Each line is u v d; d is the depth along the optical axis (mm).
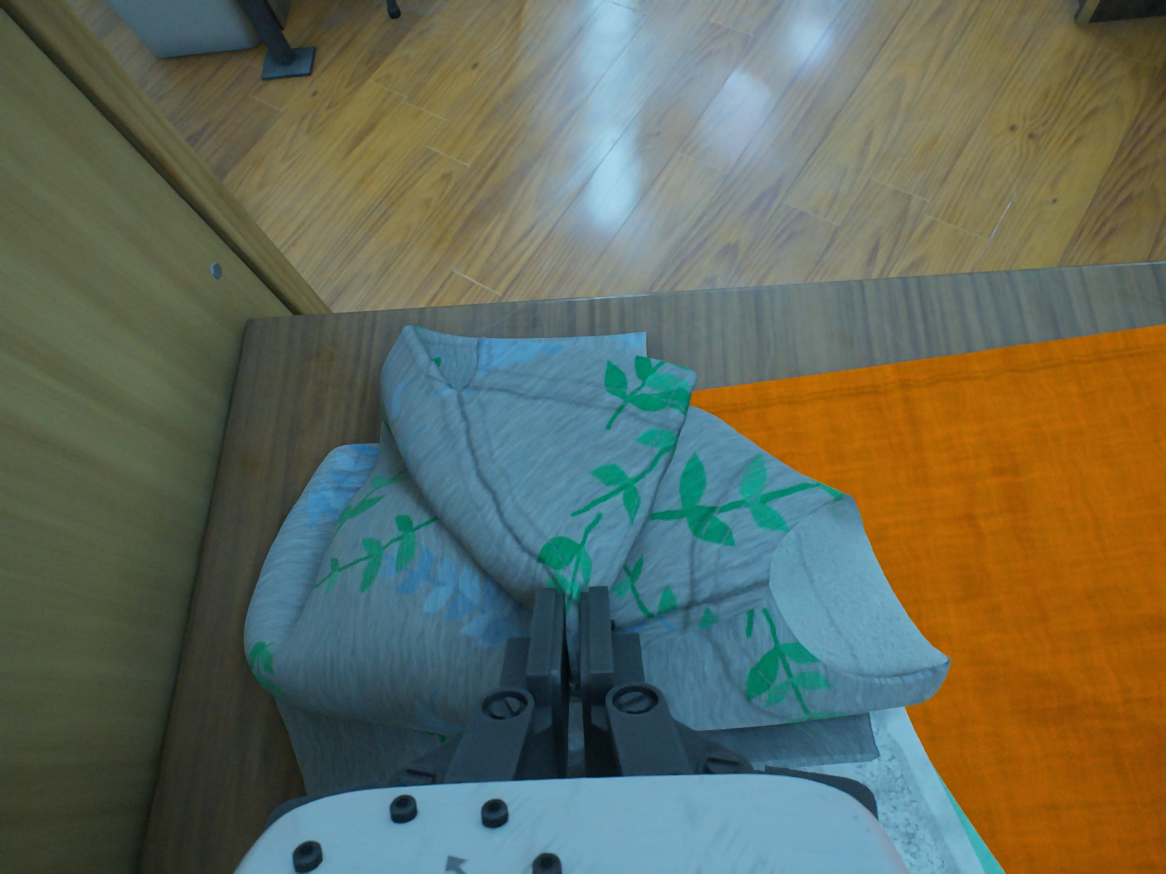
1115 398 286
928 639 264
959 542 274
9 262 236
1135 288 301
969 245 1142
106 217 277
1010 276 310
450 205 1300
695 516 201
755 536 195
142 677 286
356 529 243
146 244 297
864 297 316
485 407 227
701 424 213
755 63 1323
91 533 264
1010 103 1223
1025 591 265
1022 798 243
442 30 1455
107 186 278
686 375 217
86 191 268
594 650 166
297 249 1310
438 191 1315
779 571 214
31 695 238
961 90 1245
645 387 216
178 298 315
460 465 219
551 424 217
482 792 121
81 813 255
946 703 256
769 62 1320
